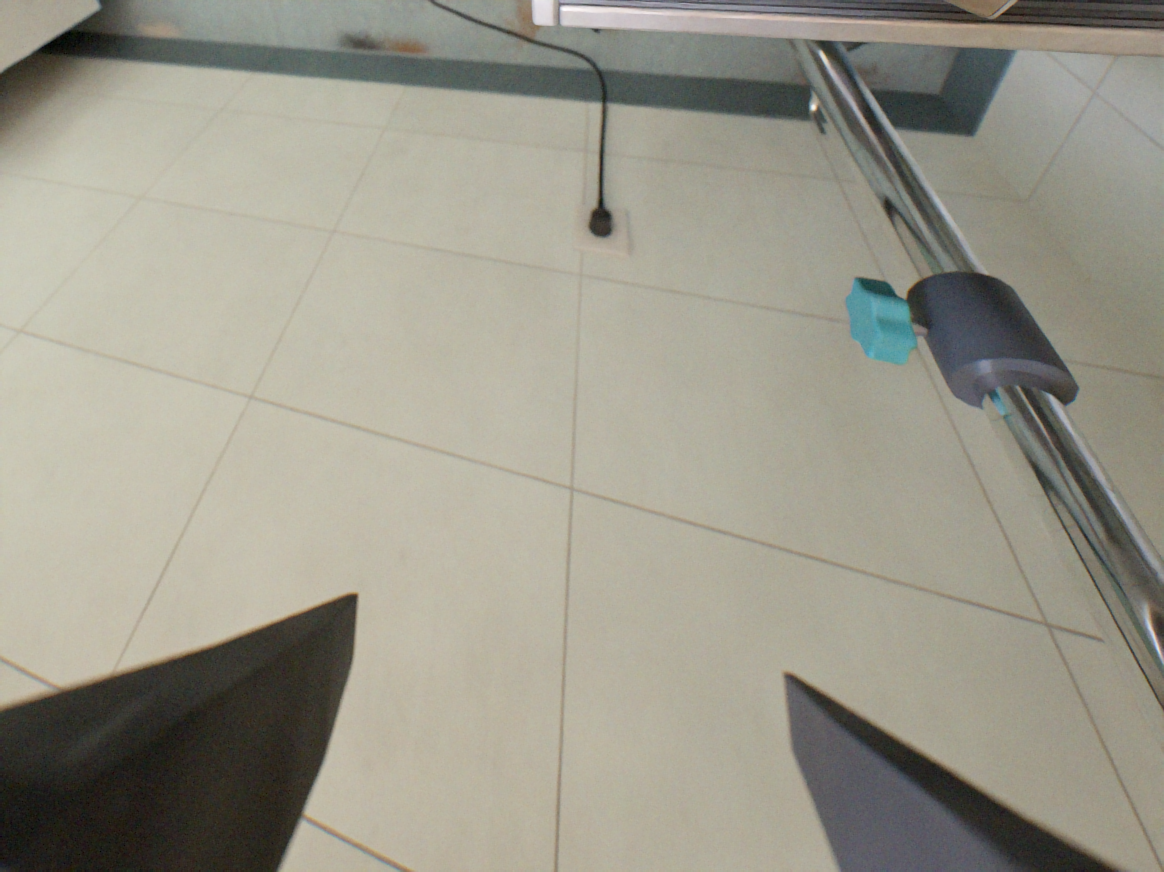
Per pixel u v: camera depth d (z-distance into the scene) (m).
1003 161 0.858
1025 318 0.293
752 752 0.422
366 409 0.658
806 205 0.843
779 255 0.776
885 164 0.399
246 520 0.578
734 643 0.470
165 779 0.059
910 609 0.477
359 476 0.601
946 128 0.941
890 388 0.621
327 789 0.427
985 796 0.065
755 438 0.594
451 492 0.580
